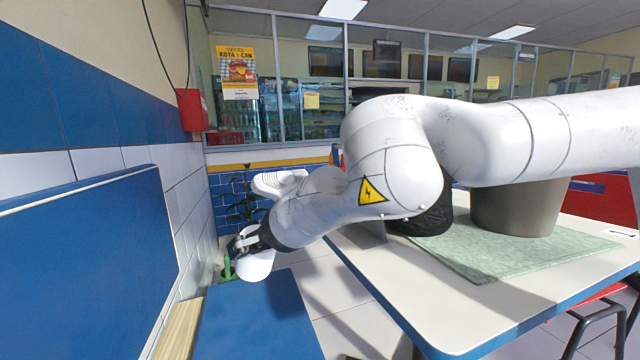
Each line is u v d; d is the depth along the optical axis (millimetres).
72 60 478
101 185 434
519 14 3604
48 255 305
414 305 340
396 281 396
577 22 4003
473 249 479
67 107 448
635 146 154
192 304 842
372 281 399
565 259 427
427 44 2412
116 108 628
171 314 798
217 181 1970
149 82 900
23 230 276
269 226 286
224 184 1994
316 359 557
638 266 425
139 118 765
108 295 415
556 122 153
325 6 3022
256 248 348
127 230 504
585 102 159
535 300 337
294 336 624
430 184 144
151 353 655
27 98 365
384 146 153
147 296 556
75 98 473
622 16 3861
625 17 3905
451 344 275
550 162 159
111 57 639
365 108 174
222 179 1980
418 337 294
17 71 354
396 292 369
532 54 2973
